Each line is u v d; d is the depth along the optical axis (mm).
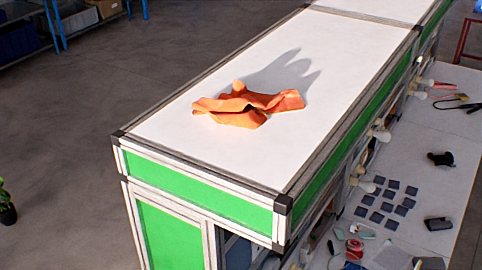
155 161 1021
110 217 3309
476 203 3401
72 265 2953
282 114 1132
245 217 973
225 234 1124
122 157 1086
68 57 5509
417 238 2145
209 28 6213
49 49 5707
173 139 1048
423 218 2251
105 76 5095
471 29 6177
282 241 930
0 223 3259
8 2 5412
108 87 4888
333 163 1127
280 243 937
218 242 1083
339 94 1211
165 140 1045
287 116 1124
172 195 1061
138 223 1218
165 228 1187
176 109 1154
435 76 3470
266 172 950
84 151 3960
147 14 6453
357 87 1241
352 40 1499
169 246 1227
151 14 6673
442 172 2539
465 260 2965
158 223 1193
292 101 1177
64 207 3394
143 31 6148
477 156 2656
